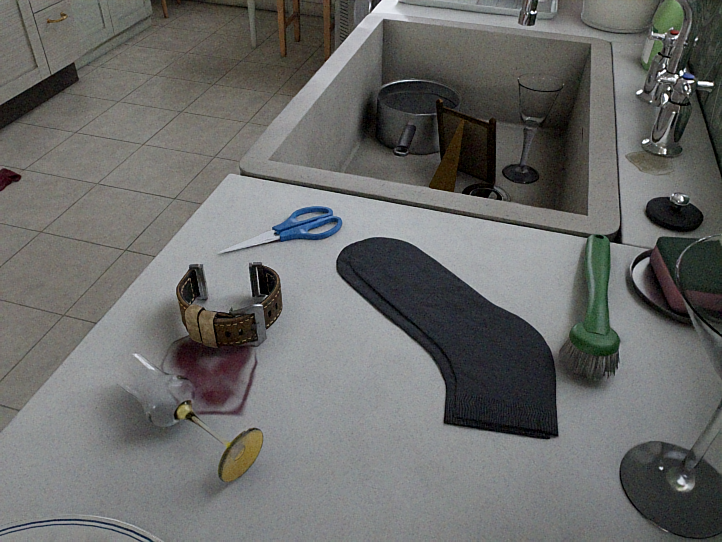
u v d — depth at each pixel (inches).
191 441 18.71
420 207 28.80
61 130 107.59
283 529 16.68
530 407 19.77
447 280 24.45
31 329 71.15
